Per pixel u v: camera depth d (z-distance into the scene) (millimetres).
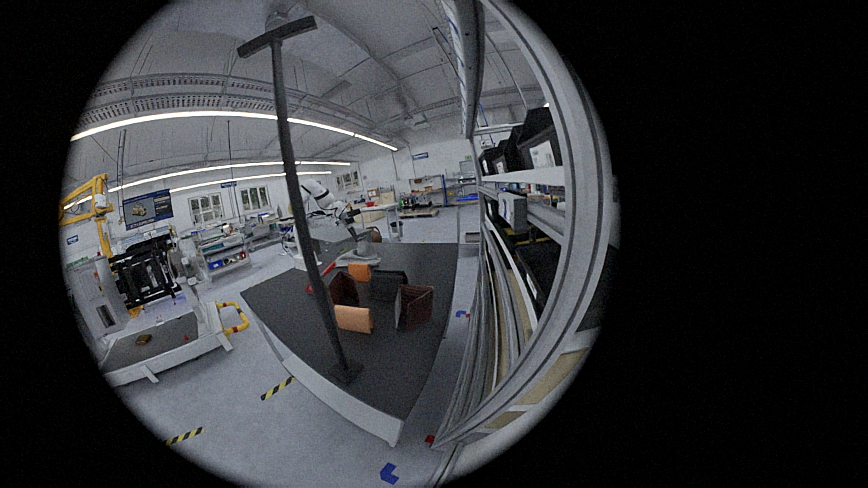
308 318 494
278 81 179
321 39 1423
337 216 973
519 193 480
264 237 8574
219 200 6815
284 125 193
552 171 89
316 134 6847
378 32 1677
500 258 390
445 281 514
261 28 952
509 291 251
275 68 174
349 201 11339
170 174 3035
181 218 5266
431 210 5816
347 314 398
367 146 9294
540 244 221
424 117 4916
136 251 841
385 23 1427
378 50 2214
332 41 1495
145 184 3777
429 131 6667
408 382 207
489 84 2655
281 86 183
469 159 5775
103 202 893
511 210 189
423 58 2121
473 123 538
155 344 640
